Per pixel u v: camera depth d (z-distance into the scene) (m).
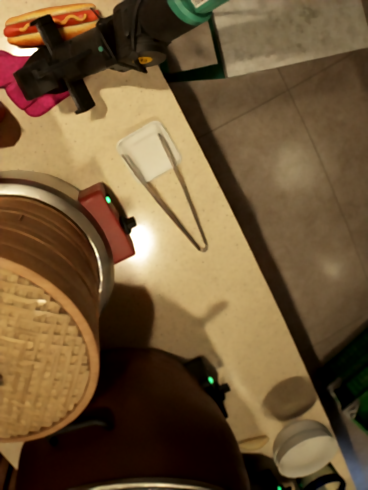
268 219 1.492
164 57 0.447
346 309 1.476
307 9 0.638
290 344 0.615
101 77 0.631
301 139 1.502
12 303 0.332
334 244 1.487
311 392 0.610
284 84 1.509
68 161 0.627
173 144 0.614
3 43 0.633
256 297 0.618
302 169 1.498
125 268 0.621
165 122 0.629
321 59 1.512
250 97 1.508
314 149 1.501
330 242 1.488
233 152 1.501
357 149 1.500
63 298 0.337
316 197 1.494
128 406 0.425
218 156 1.501
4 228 0.411
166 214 0.624
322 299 1.479
